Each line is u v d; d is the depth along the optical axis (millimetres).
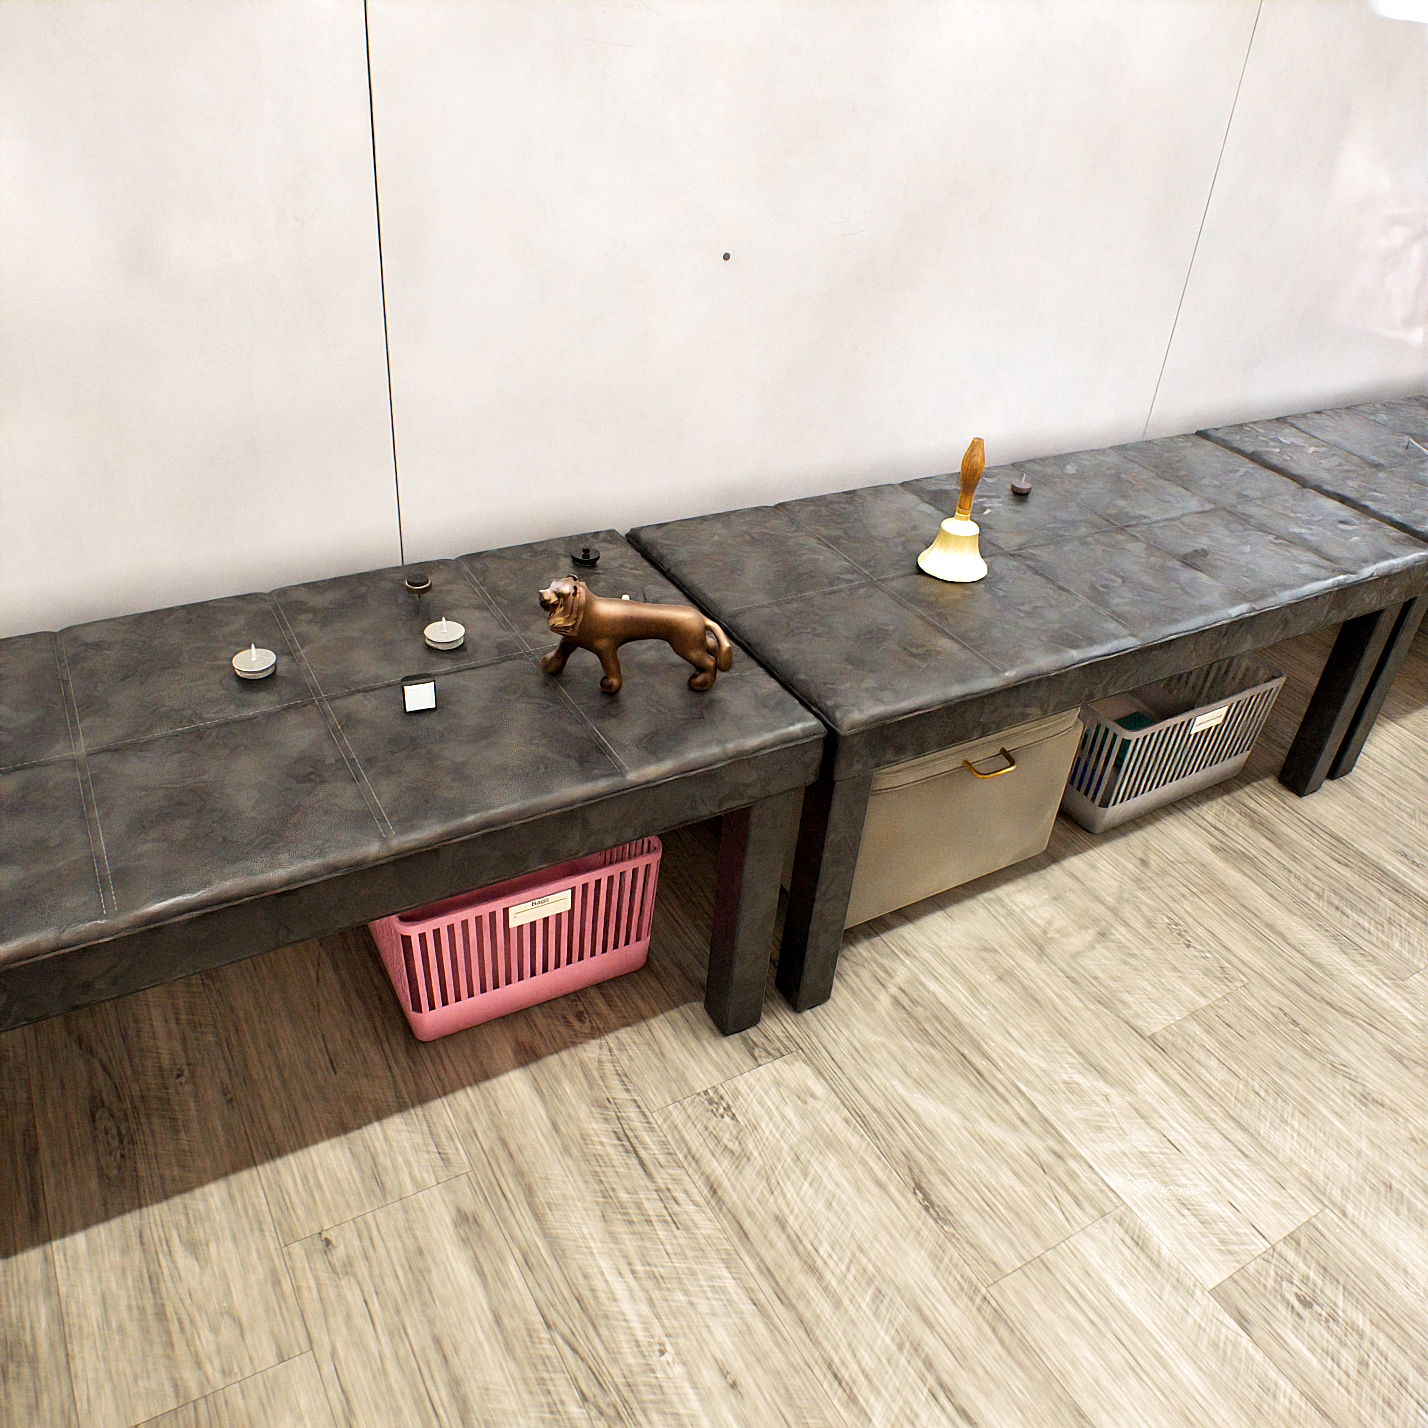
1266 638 1416
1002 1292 1076
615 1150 1175
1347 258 1900
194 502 1156
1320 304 1927
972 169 1425
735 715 1081
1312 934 1520
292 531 1226
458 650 1142
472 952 1218
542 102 1124
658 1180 1150
